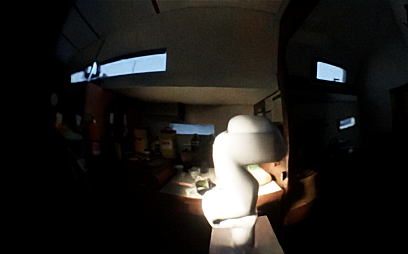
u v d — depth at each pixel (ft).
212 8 1.773
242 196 0.590
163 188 1.525
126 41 1.627
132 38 1.658
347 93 3.006
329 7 1.461
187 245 0.852
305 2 1.157
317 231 1.235
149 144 3.173
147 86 1.963
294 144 1.945
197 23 1.938
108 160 1.251
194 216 1.322
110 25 1.060
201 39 2.121
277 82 2.542
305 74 2.723
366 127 2.591
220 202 0.663
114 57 1.656
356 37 1.957
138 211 1.040
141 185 1.417
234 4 1.777
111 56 1.602
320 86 2.719
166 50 2.029
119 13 0.968
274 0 1.656
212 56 2.260
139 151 2.647
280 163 2.221
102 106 1.530
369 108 2.537
